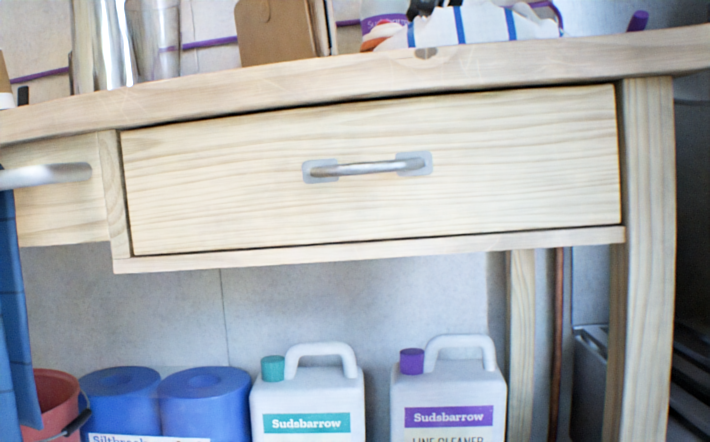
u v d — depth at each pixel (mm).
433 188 497
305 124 523
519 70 430
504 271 951
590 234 458
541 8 858
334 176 488
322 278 1056
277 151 535
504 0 877
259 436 918
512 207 477
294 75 490
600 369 783
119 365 1212
